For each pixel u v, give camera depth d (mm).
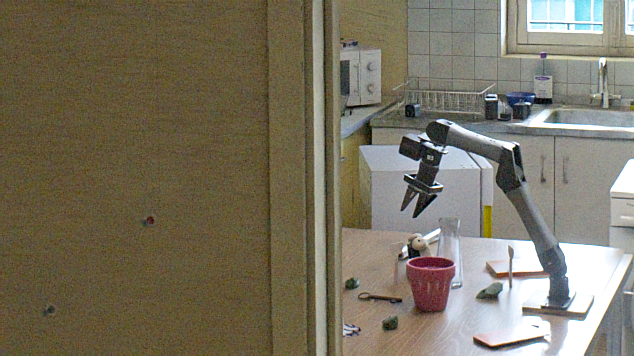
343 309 3997
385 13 6629
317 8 1868
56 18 1967
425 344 3698
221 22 1893
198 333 1945
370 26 6657
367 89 6320
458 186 5149
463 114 6176
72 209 1987
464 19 6512
